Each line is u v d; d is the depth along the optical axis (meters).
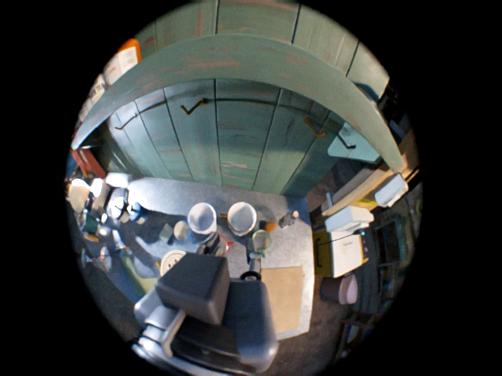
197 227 0.311
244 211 0.352
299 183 0.367
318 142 0.219
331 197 0.395
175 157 0.312
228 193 0.421
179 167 0.354
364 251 0.496
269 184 0.394
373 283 0.702
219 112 0.196
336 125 0.167
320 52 0.064
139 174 0.406
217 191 0.420
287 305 0.239
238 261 0.310
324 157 0.252
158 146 0.269
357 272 0.913
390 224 0.943
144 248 0.270
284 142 0.243
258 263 0.113
